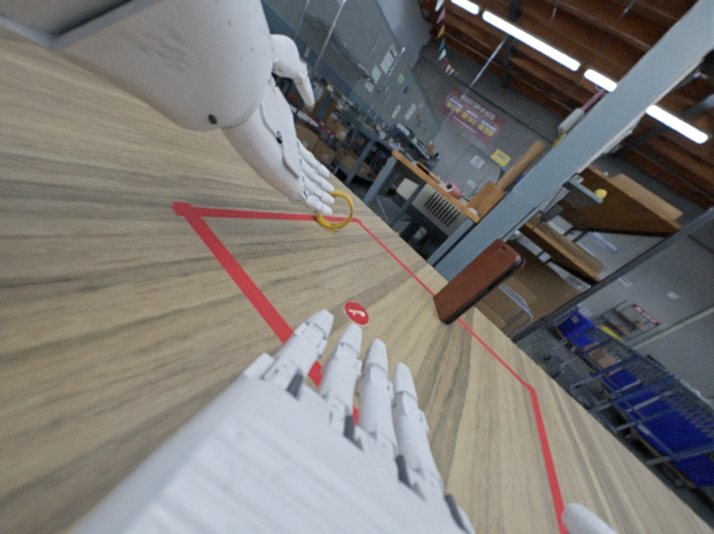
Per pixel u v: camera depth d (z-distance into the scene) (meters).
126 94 0.325
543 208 0.867
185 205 0.234
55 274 0.132
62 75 0.270
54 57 0.287
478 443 0.234
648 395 3.068
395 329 0.295
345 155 3.822
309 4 2.249
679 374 7.077
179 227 0.209
